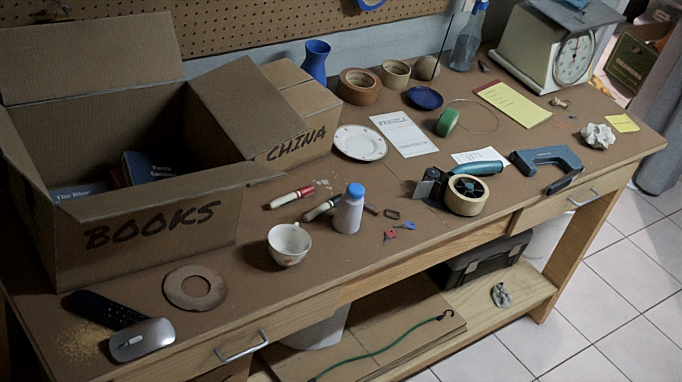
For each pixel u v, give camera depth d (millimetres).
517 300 2616
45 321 1369
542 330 2819
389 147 1971
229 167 1414
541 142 2141
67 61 1487
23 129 1476
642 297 3070
